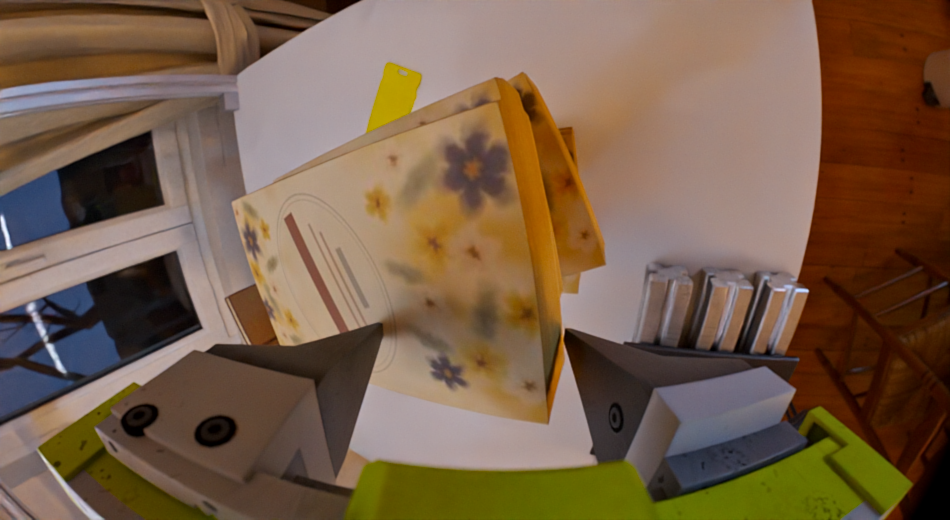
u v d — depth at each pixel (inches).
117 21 15.36
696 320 8.70
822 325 22.05
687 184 8.60
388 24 13.64
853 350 18.05
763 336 6.52
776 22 5.18
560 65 10.12
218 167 32.57
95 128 19.03
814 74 4.82
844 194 18.64
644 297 9.82
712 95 7.35
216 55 28.42
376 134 5.82
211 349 2.73
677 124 8.34
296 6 32.29
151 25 17.69
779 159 6.36
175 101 21.36
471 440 18.07
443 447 20.02
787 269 6.69
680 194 8.82
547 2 9.61
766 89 6.11
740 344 7.72
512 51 10.96
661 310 8.74
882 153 13.58
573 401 13.13
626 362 2.63
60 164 14.82
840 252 19.81
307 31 16.80
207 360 2.40
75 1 12.52
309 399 2.23
